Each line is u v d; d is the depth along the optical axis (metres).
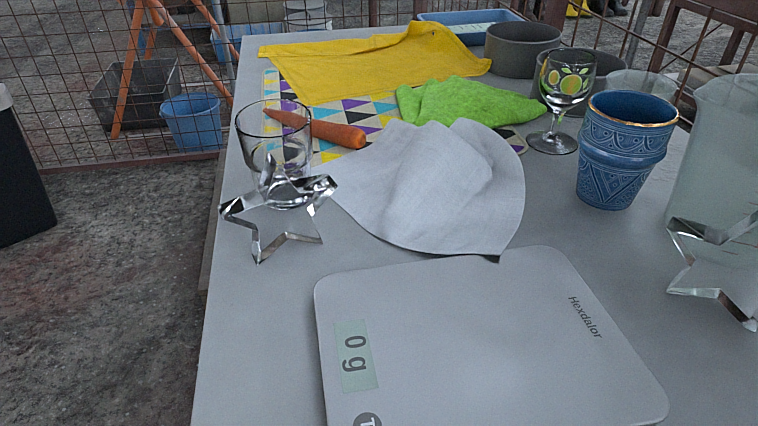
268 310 0.395
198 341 1.428
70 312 1.523
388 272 0.404
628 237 0.465
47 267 1.690
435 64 0.834
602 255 0.445
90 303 1.553
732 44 2.647
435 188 0.487
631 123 0.430
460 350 0.340
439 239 0.460
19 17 4.305
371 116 0.675
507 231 0.463
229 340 0.371
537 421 0.297
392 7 4.458
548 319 0.362
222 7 3.739
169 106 2.251
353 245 0.459
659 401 0.307
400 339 0.348
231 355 0.360
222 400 0.331
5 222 1.731
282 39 0.968
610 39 3.650
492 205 0.494
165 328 1.468
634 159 0.448
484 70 0.809
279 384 0.340
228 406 0.327
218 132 2.265
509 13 1.001
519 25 0.850
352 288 0.390
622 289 0.410
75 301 1.560
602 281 0.418
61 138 2.459
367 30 1.011
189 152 2.191
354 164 0.568
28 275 1.659
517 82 0.777
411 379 0.322
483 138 0.549
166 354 1.392
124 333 1.454
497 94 0.698
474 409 0.304
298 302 0.402
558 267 0.407
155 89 2.892
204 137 2.204
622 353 0.337
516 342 0.345
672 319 0.384
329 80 0.780
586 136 0.471
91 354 1.394
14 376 1.338
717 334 0.371
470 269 0.406
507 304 0.374
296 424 0.316
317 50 0.904
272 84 0.772
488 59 0.806
